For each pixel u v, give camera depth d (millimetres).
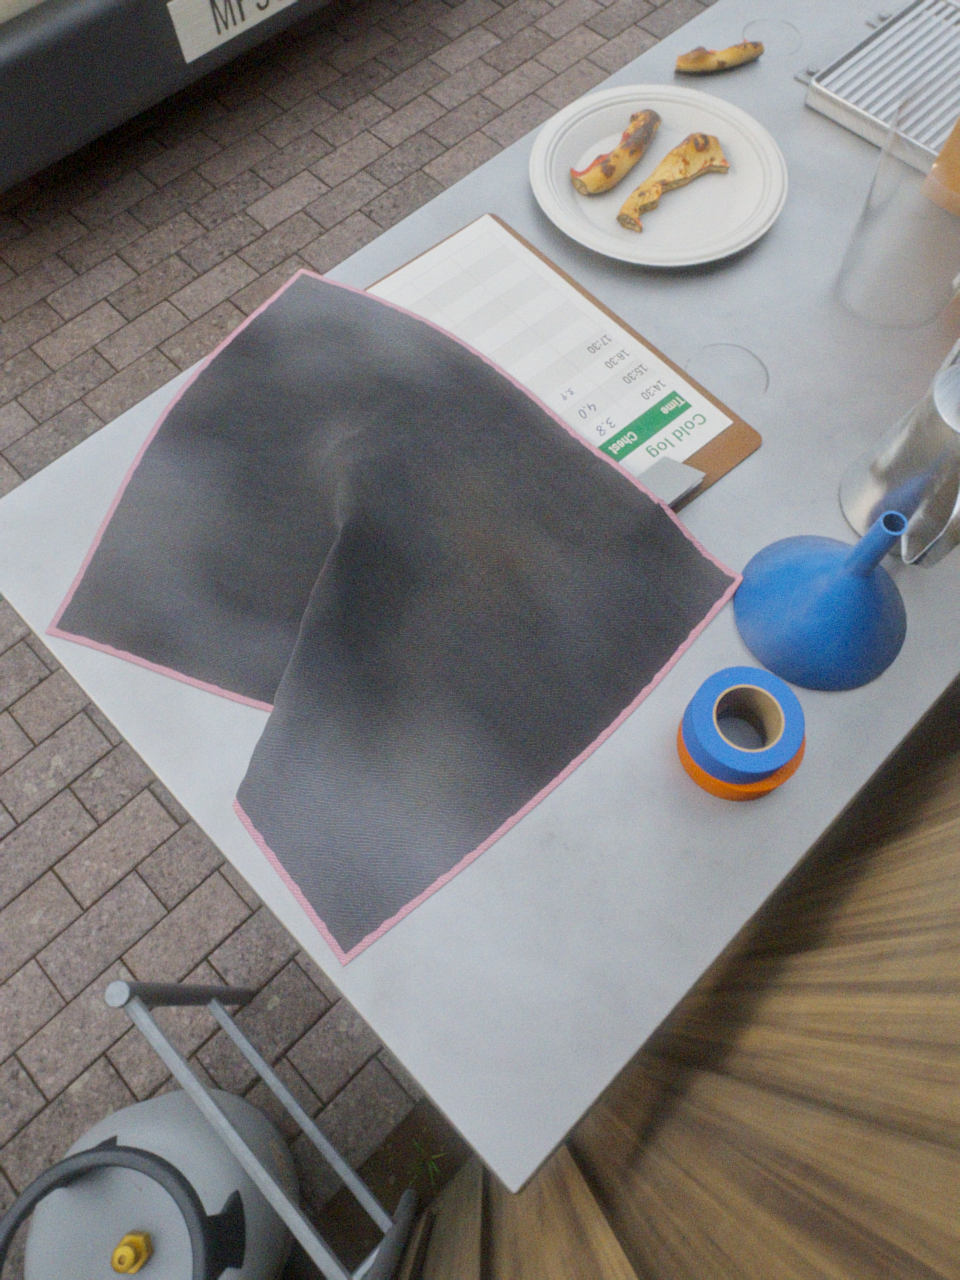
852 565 522
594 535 606
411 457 642
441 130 2116
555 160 758
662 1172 468
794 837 536
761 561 594
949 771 608
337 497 590
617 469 621
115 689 577
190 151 2090
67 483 643
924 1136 286
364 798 545
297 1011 1325
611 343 687
